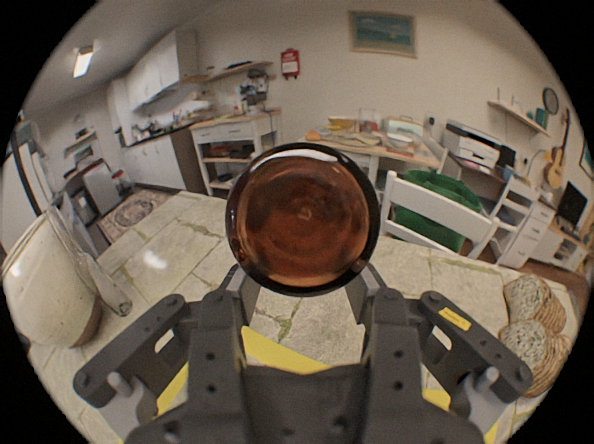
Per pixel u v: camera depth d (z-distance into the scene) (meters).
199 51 1.348
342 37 0.963
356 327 0.245
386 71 1.033
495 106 0.703
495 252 1.039
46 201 0.326
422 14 0.533
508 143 0.795
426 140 1.239
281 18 0.959
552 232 0.552
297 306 0.282
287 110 1.580
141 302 0.270
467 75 0.703
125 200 2.386
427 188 0.492
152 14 0.559
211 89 1.663
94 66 0.727
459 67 0.700
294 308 0.279
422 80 0.946
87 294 0.171
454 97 0.891
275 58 1.263
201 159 1.830
